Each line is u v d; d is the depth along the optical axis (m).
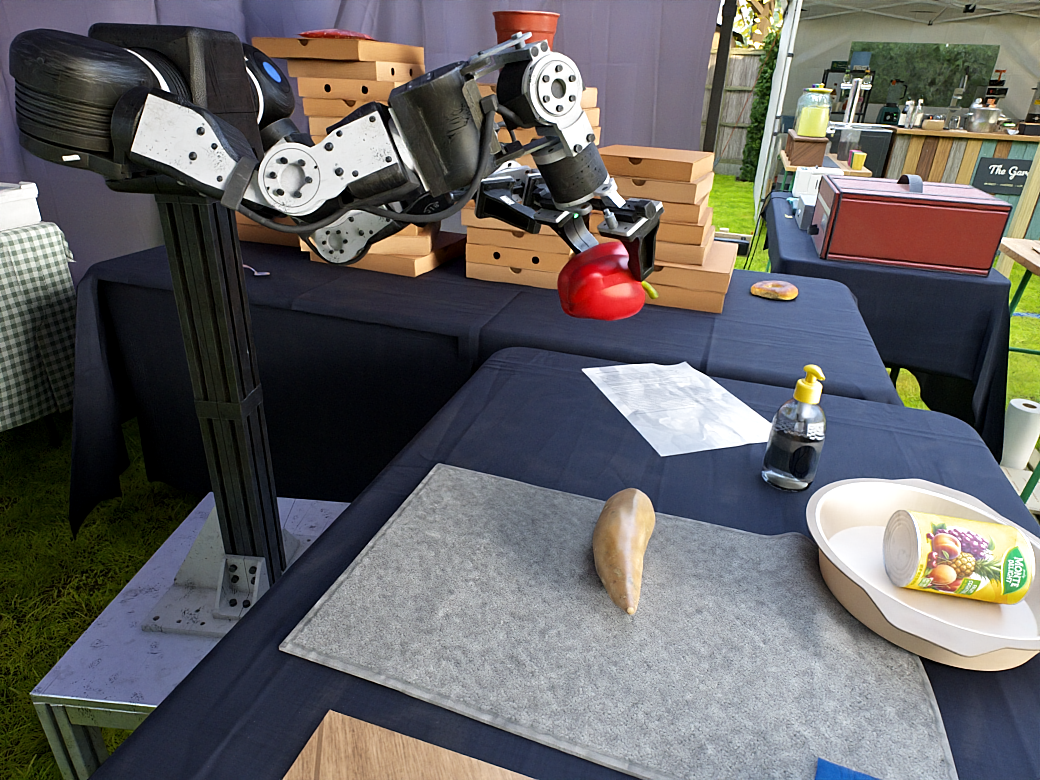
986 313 1.826
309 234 0.879
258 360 1.535
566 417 0.982
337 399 1.501
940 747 0.504
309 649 0.564
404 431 1.466
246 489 0.902
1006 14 6.932
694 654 0.577
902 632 0.578
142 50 0.637
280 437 1.610
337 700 0.526
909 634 0.574
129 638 0.907
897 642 0.588
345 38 1.654
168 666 0.868
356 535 0.713
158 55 0.646
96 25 0.653
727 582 0.663
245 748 0.486
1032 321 3.839
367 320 1.383
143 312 1.603
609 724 0.511
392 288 1.532
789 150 4.646
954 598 0.639
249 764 0.475
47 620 1.527
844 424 0.995
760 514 0.777
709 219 1.581
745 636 0.598
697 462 0.879
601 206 0.599
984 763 0.498
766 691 0.545
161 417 1.739
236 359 0.829
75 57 0.527
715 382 1.117
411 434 1.461
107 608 0.955
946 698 0.550
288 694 0.529
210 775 0.466
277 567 0.999
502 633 0.591
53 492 1.975
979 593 0.612
